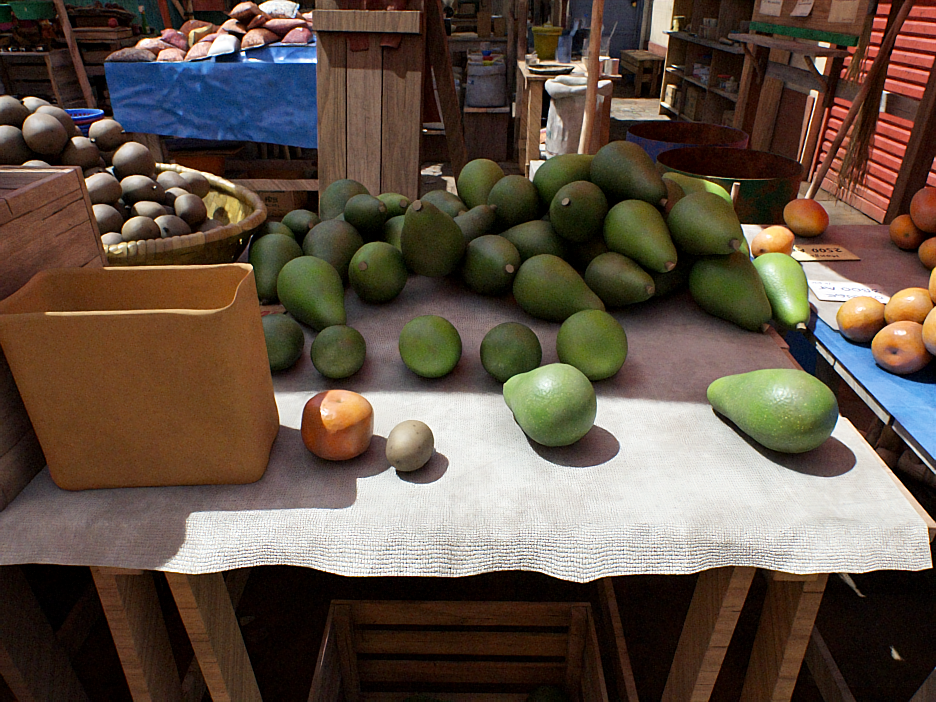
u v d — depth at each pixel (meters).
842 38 2.343
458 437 0.755
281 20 3.548
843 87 2.285
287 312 1.045
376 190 2.246
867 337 0.938
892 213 2.101
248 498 0.668
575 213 1.018
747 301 0.964
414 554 0.632
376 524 0.638
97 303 0.693
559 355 0.849
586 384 0.709
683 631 0.857
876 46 3.897
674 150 2.807
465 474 0.700
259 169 4.149
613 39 8.886
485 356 0.833
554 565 0.631
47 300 0.676
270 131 3.549
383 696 1.283
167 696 0.887
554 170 1.152
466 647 1.224
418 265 1.037
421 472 0.702
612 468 0.709
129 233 0.968
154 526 0.640
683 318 1.025
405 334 0.840
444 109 2.413
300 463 0.717
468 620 1.188
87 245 0.776
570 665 1.205
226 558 0.628
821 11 2.510
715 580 0.762
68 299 0.691
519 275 0.994
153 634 0.836
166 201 1.137
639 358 0.915
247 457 0.668
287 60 3.447
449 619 1.187
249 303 0.664
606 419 0.788
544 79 3.792
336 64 2.160
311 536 0.636
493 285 1.041
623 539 0.632
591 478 0.693
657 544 0.631
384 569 0.629
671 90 6.644
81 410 0.633
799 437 0.682
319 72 2.189
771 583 0.809
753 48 3.163
